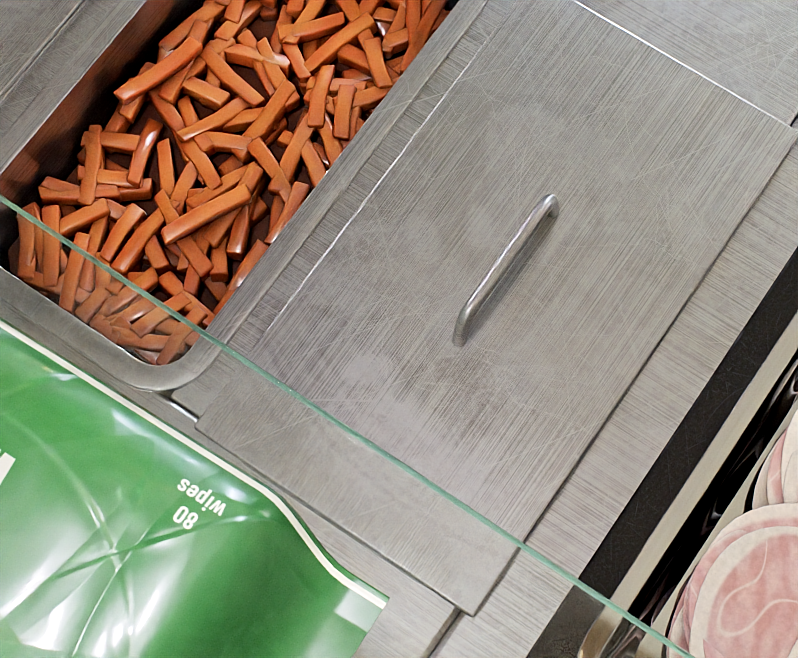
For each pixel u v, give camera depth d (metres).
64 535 0.401
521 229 0.883
